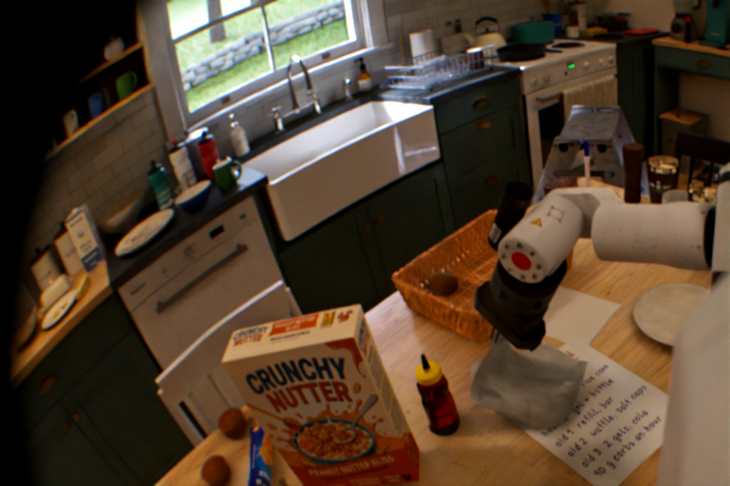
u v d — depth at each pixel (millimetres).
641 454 810
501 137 2301
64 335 958
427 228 2199
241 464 807
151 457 1413
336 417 660
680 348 106
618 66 2708
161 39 1178
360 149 1691
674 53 2668
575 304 1085
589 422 861
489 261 1212
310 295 1841
